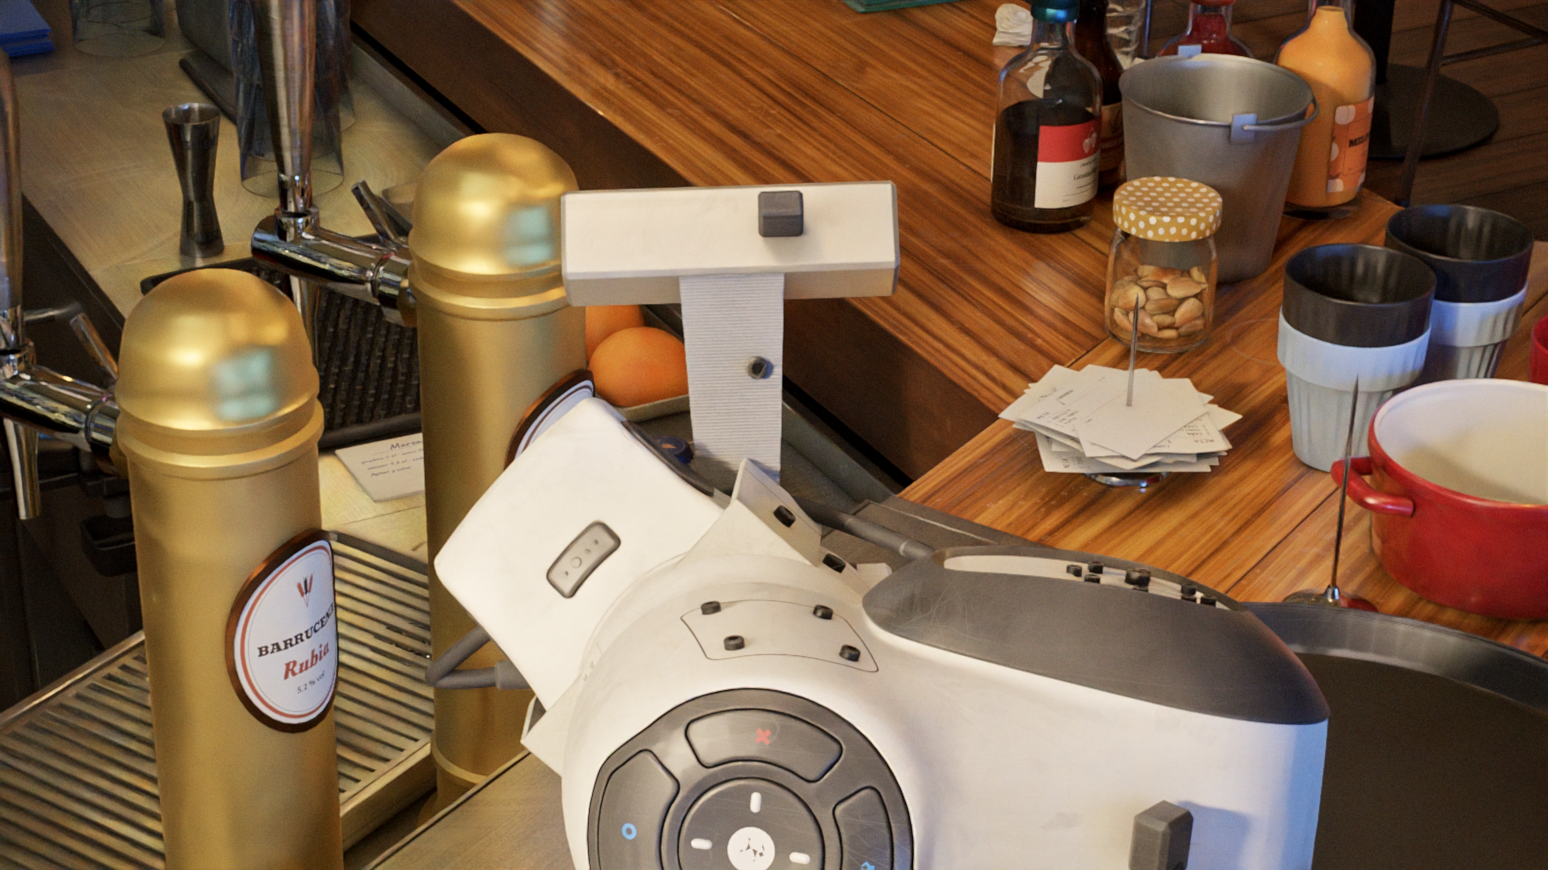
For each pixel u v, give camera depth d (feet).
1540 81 16.836
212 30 8.518
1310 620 4.922
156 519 4.201
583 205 2.607
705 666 2.114
